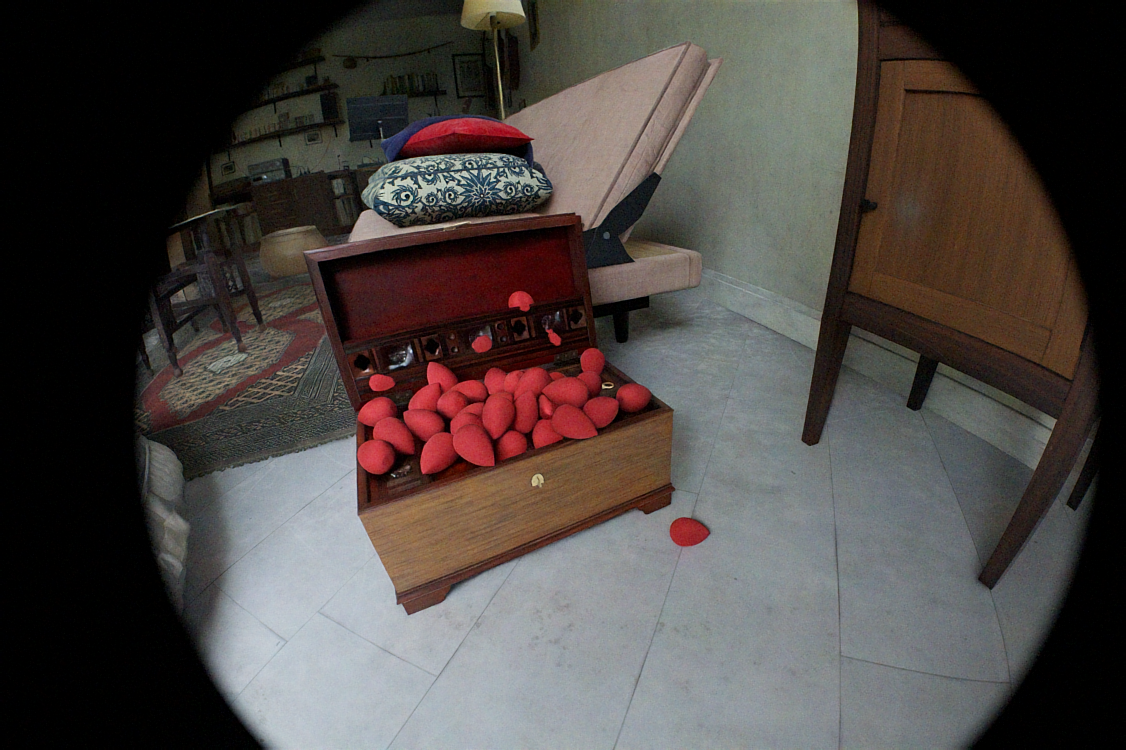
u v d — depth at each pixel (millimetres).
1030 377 405
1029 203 362
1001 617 453
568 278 721
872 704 393
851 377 1027
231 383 1137
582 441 524
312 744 364
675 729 391
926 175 469
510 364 682
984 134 383
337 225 4777
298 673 432
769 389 987
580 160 1005
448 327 624
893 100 470
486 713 407
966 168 419
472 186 894
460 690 428
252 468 781
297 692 412
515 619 504
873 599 501
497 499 500
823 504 653
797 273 1190
